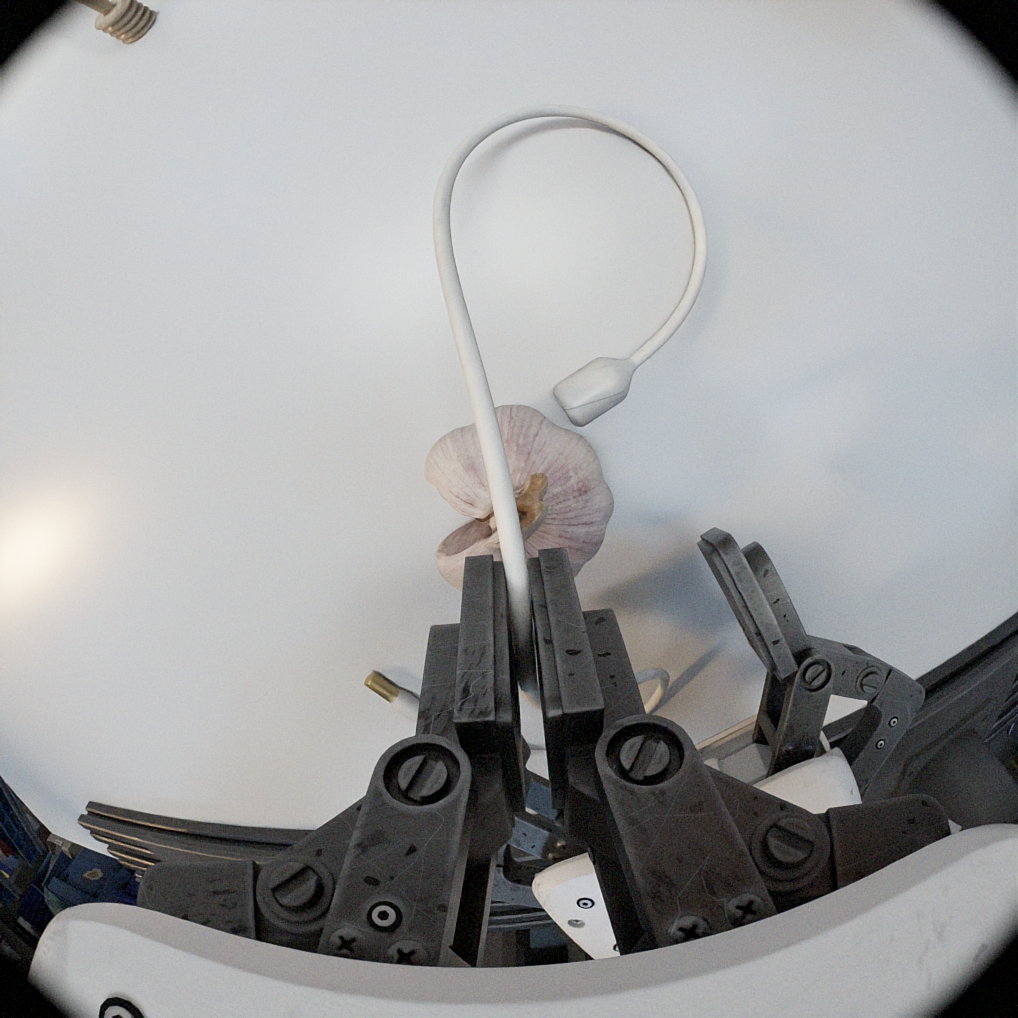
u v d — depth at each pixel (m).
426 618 0.182
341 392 0.152
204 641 0.190
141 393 0.149
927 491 0.163
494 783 0.055
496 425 0.084
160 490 0.164
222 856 0.212
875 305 0.136
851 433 0.155
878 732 0.103
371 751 0.212
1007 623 0.191
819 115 0.109
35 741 0.248
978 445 0.154
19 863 0.697
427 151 0.123
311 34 0.101
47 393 0.147
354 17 0.100
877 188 0.118
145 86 0.100
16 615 0.194
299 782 0.225
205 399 0.151
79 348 0.141
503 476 0.082
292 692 0.199
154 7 0.080
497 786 0.054
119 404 0.150
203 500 0.165
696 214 0.126
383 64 0.109
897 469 0.159
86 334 0.139
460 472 0.126
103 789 0.258
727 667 0.193
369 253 0.135
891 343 0.141
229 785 0.232
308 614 0.183
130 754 0.231
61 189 0.112
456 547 0.139
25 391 0.145
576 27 0.104
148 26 0.084
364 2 0.097
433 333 0.145
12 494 0.164
